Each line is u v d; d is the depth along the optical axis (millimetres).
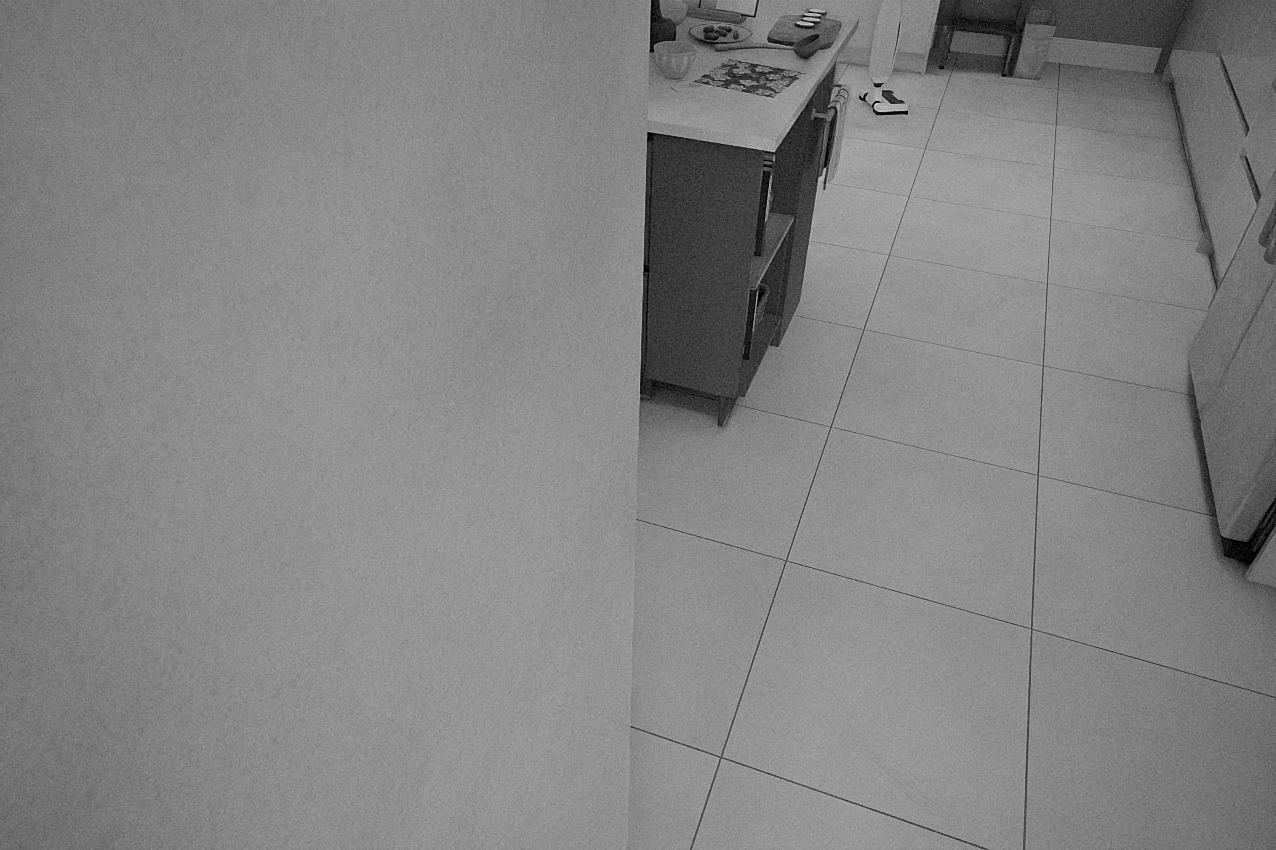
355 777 461
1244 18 4026
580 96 527
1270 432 2250
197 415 299
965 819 1864
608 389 704
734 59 2723
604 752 986
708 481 2639
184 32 261
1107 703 2090
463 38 397
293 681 388
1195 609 2315
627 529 859
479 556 543
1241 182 3459
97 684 287
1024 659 2178
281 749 392
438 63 383
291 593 372
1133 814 1885
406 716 500
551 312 560
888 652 2181
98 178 246
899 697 2084
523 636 651
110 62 242
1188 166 4536
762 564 2391
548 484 626
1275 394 2278
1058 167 4497
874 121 4936
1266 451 2246
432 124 389
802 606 2284
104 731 294
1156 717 2066
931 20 5356
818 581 2350
